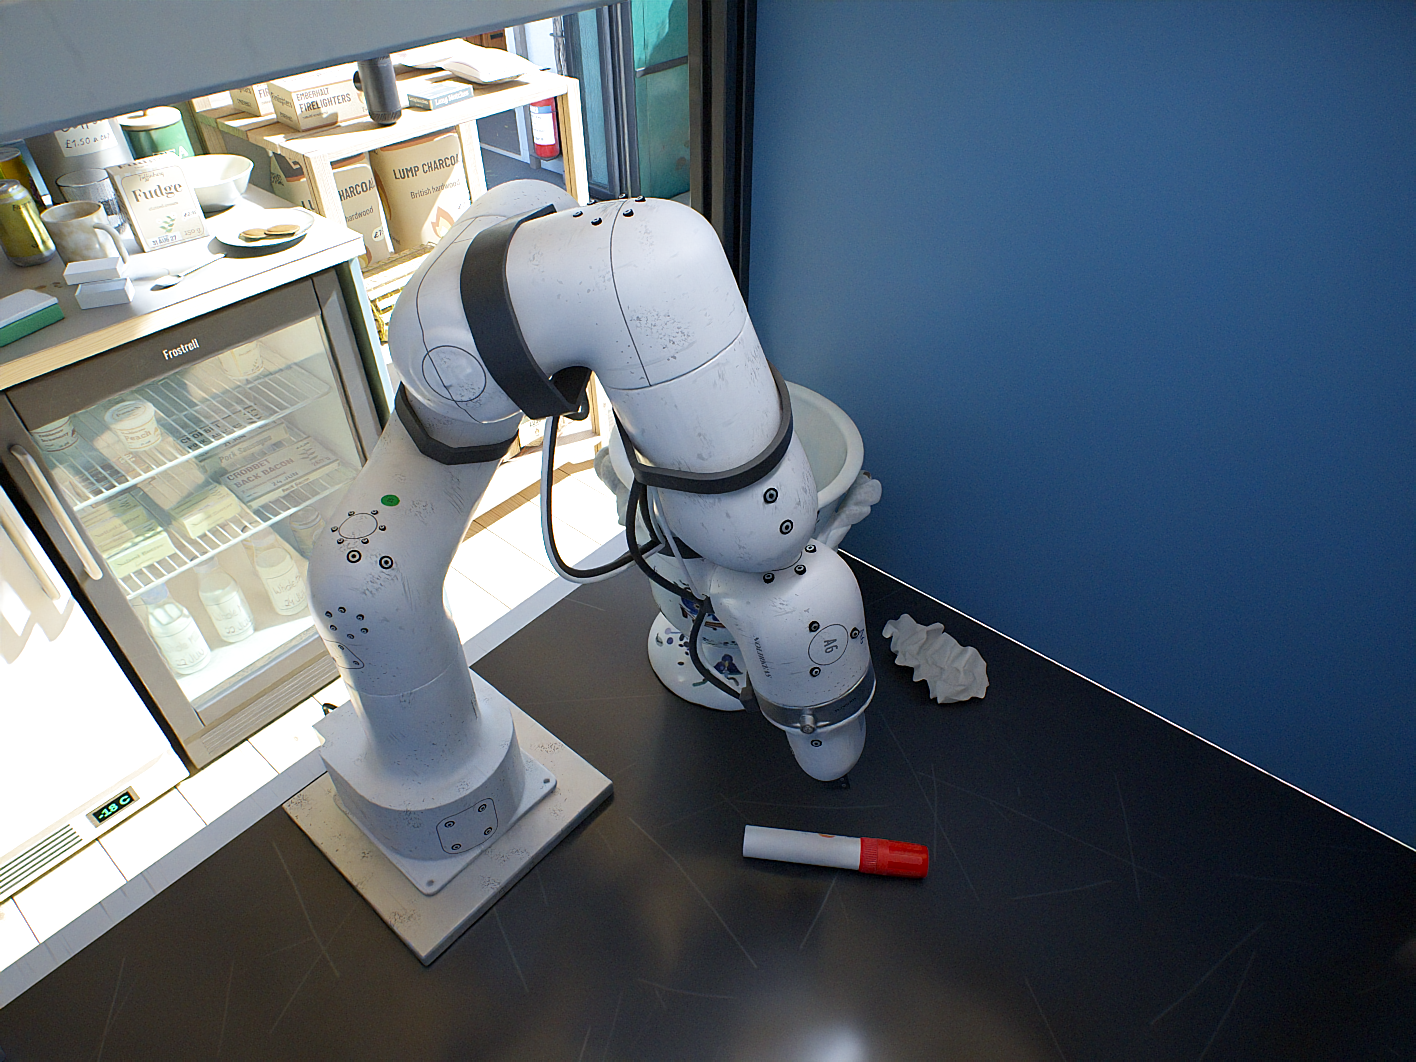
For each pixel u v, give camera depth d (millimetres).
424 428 580
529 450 2359
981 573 846
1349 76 487
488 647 859
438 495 577
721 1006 609
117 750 1541
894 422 822
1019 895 669
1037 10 572
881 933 647
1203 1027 598
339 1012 605
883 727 785
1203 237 576
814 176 745
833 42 674
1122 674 796
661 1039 593
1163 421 655
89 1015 602
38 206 1495
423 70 1912
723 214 779
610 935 646
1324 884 674
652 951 637
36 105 110
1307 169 521
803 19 681
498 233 400
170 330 1317
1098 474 712
